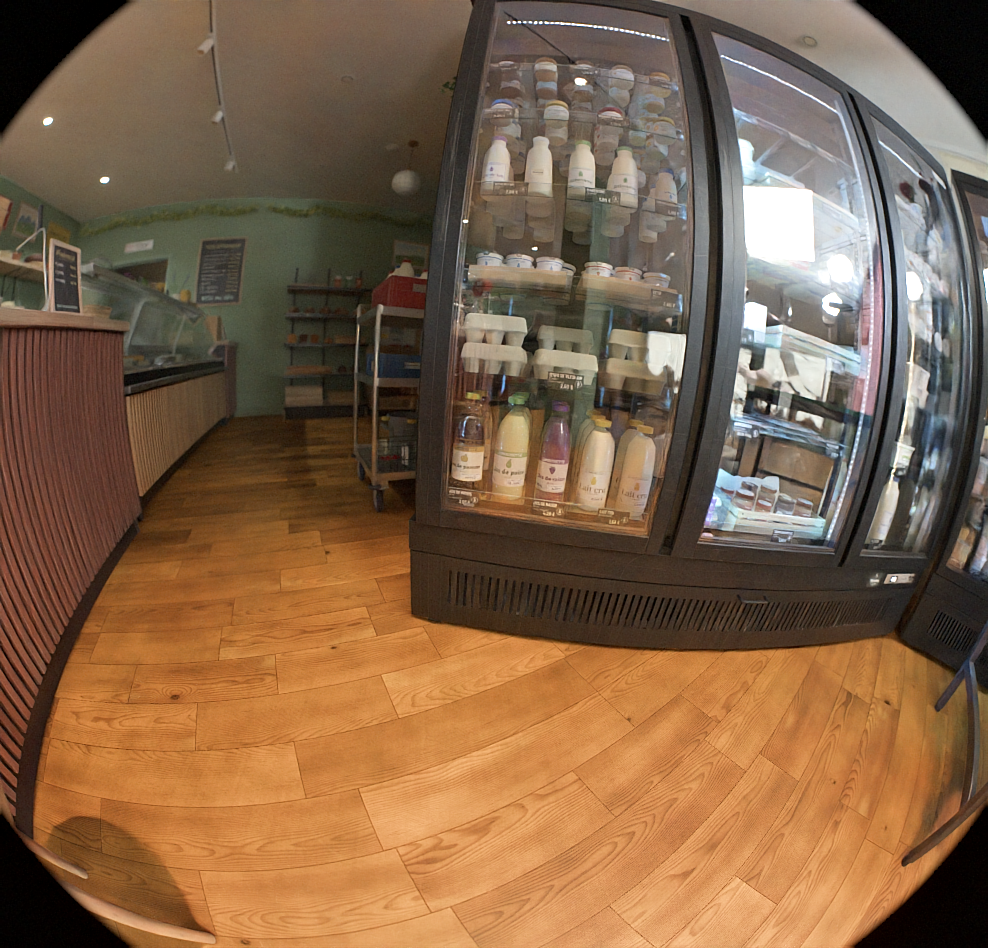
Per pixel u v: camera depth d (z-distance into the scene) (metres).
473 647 0.900
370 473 1.556
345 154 2.362
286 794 0.414
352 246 3.754
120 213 1.940
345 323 4.053
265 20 0.504
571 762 0.573
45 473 0.450
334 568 1.174
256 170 2.295
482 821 0.441
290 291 3.445
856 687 0.595
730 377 0.646
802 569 0.742
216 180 2.232
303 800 0.414
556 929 0.226
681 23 0.327
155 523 1.199
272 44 0.737
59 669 0.357
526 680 0.799
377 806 0.443
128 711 0.411
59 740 0.206
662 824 0.407
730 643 0.840
